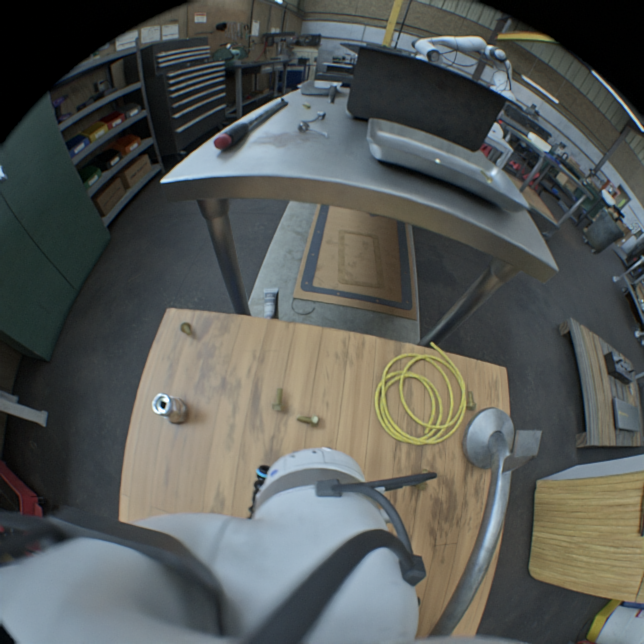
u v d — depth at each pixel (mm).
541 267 275
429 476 128
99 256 1034
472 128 286
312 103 380
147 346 940
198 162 230
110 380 868
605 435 1014
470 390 379
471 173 293
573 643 553
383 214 273
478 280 411
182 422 307
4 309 395
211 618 51
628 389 1234
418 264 1271
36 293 597
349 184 237
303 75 2172
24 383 735
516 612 757
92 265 998
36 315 637
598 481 586
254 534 84
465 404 365
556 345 1304
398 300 833
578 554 561
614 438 1029
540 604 770
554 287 1526
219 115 1427
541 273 286
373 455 330
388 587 66
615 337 1633
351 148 274
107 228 1065
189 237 1144
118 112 502
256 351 350
